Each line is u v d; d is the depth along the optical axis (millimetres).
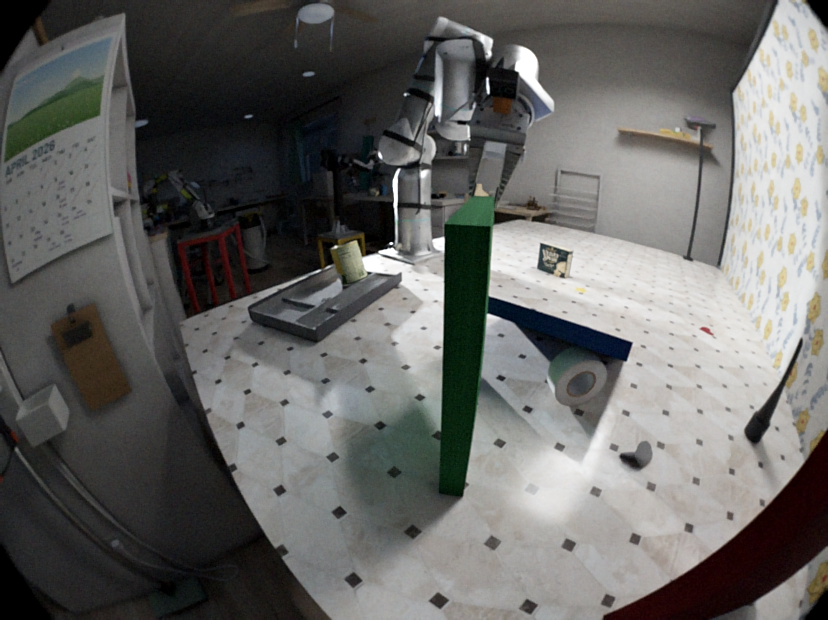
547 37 1695
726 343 491
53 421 206
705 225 1492
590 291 777
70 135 181
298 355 515
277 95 3413
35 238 179
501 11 1523
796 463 159
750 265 658
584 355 365
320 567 197
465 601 172
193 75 1819
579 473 287
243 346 535
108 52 160
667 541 178
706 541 155
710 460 249
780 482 155
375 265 984
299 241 4817
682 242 1666
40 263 200
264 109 4010
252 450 316
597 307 683
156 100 1960
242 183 5000
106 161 273
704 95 1104
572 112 1888
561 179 2184
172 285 1288
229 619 423
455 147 2624
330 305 660
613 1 992
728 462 233
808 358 232
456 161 2800
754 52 280
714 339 513
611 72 1524
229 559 629
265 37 1619
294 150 4598
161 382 467
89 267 302
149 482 444
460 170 2809
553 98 1936
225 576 564
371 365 493
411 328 604
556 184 2230
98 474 325
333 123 3950
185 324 614
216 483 605
